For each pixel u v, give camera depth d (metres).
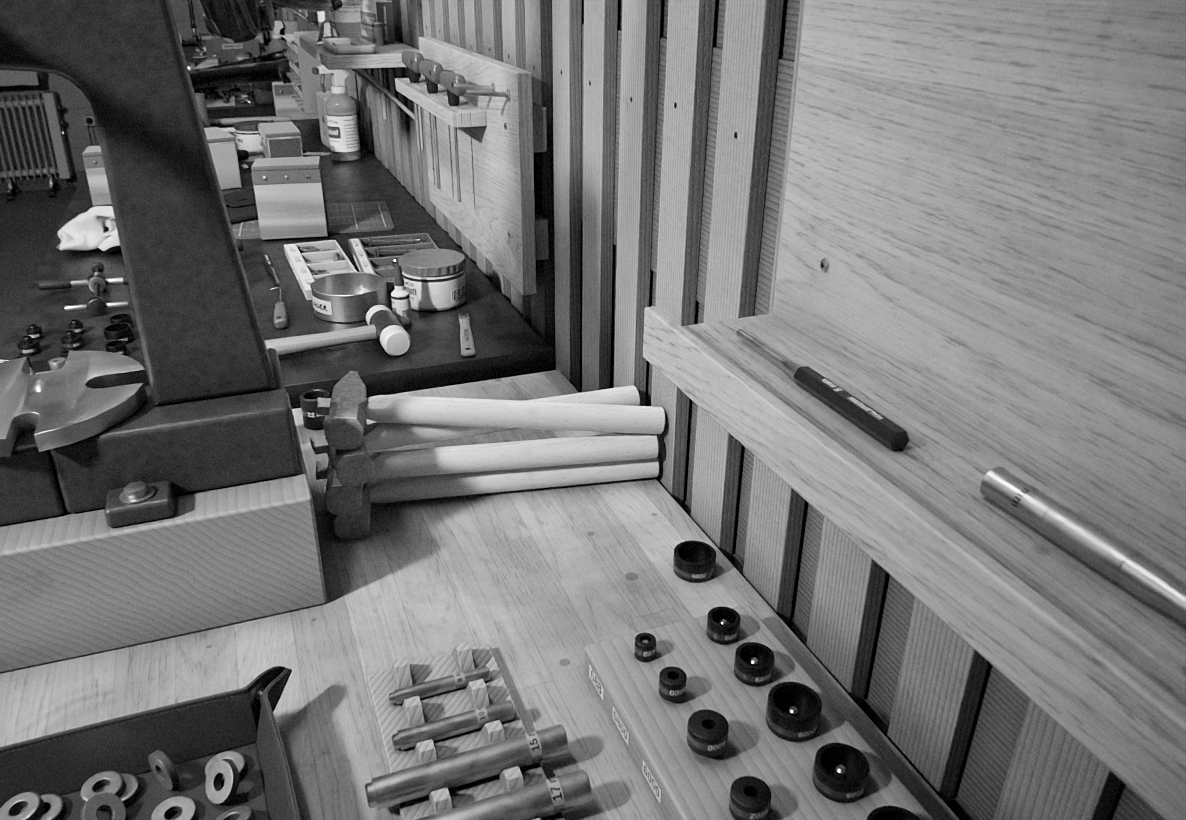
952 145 0.433
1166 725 0.262
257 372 0.705
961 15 0.414
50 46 0.569
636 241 0.881
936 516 0.355
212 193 0.641
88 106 5.822
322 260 1.481
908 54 0.450
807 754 0.568
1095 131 0.359
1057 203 0.382
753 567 0.762
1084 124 0.363
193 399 0.697
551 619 0.718
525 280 1.128
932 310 0.462
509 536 0.820
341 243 1.580
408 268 1.260
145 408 0.687
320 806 0.559
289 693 0.645
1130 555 0.336
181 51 0.609
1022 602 0.309
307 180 1.554
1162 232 0.339
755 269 0.709
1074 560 0.356
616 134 0.924
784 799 0.537
